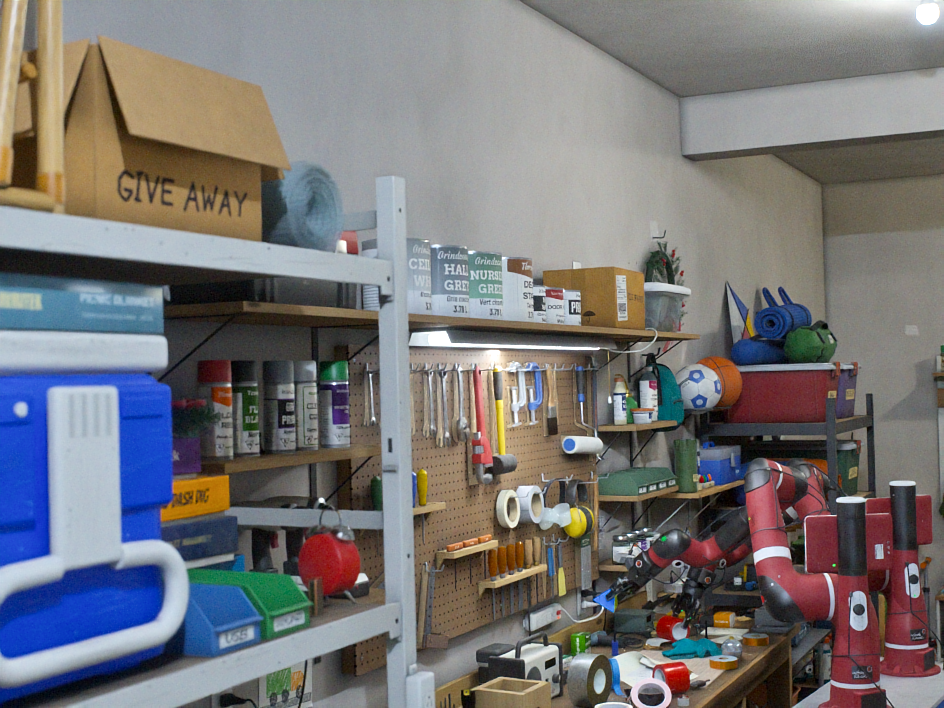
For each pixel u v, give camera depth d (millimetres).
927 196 8242
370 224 2154
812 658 5491
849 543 3619
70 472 1451
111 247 1510
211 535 2071
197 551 2041
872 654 3597
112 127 1598
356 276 1997
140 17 2571
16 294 1433
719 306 6249
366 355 3222
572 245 4584
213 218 1774
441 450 3559
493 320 3327
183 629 1704
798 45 4896
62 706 1432
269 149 1819
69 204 1590
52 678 1457
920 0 4319
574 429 4425
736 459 5626
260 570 2705
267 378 2710
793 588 3670
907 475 8285
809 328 5830
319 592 1984
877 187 8383
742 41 4822
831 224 8515
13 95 1394
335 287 2727
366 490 3201
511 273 3651
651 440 5284
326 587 2037
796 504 4303
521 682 3133
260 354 2901
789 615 3665
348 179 3258
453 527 3608
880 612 6630
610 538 4830
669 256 5574
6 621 1400
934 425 8213
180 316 2493
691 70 5268
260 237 1870
